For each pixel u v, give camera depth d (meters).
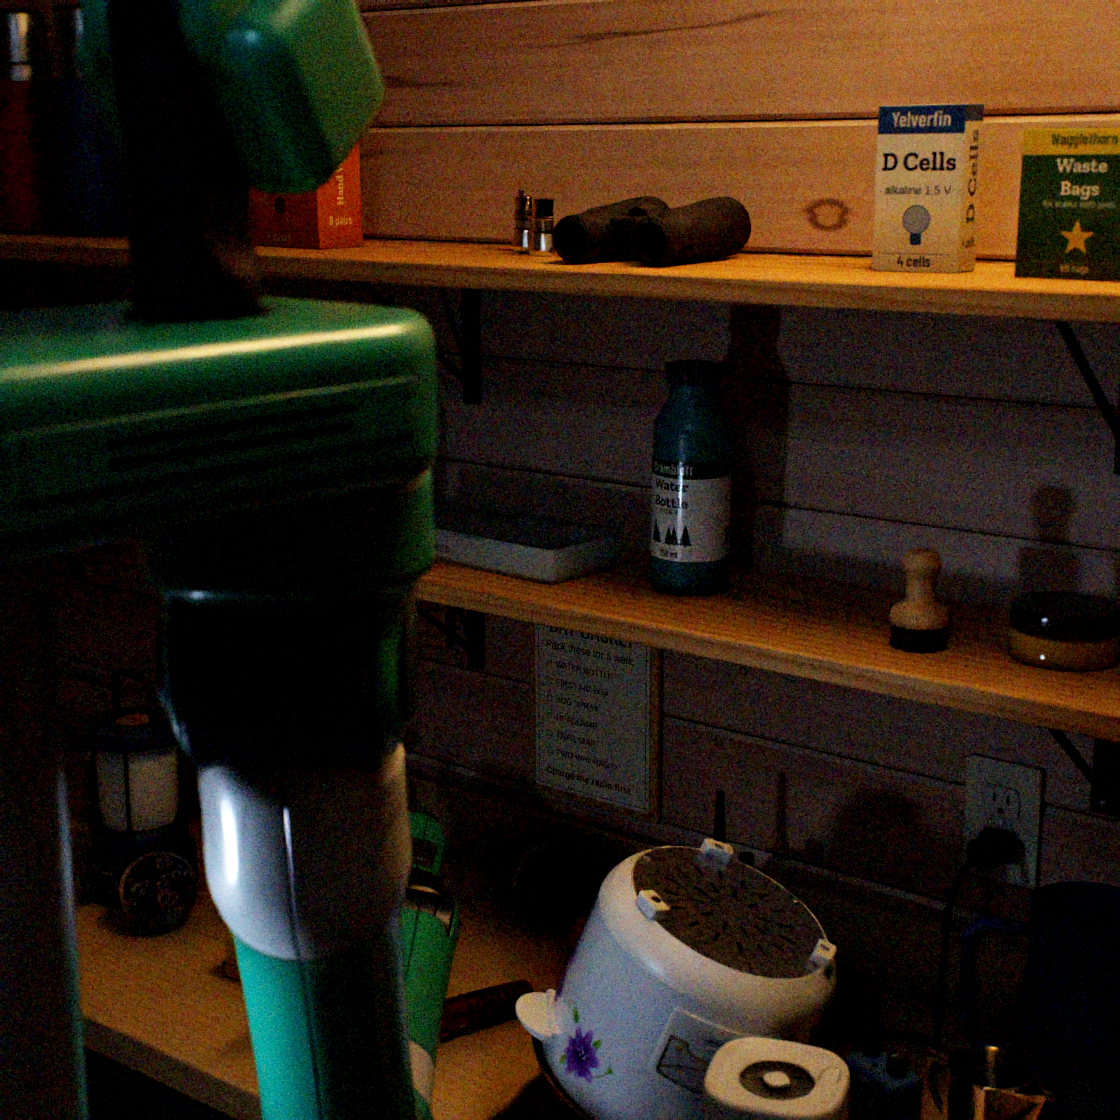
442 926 1.441
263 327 0.762
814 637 1.444
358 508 0.824
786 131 1.584
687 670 1.765
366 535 0.829
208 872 0.935
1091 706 1.266
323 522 0.817
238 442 0.727
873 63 1.520
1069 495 1.483
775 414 1.646
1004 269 1.414
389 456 0.797
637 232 1.481
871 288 1.303
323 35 0.794
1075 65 1.414
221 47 0.767
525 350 1.818
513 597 1.582
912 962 1.644
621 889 1.357
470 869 1.939
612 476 1.778
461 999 1.579
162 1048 1.566
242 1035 1.585
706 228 1.509
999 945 1.587
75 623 2.396
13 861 0.725
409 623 0.882
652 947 1.306
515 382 1.834
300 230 1.777
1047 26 1.423
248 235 0.823
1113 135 1.262
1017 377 1.492
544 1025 1.390
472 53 1.789
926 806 1.624
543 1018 1.398
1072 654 1.343
